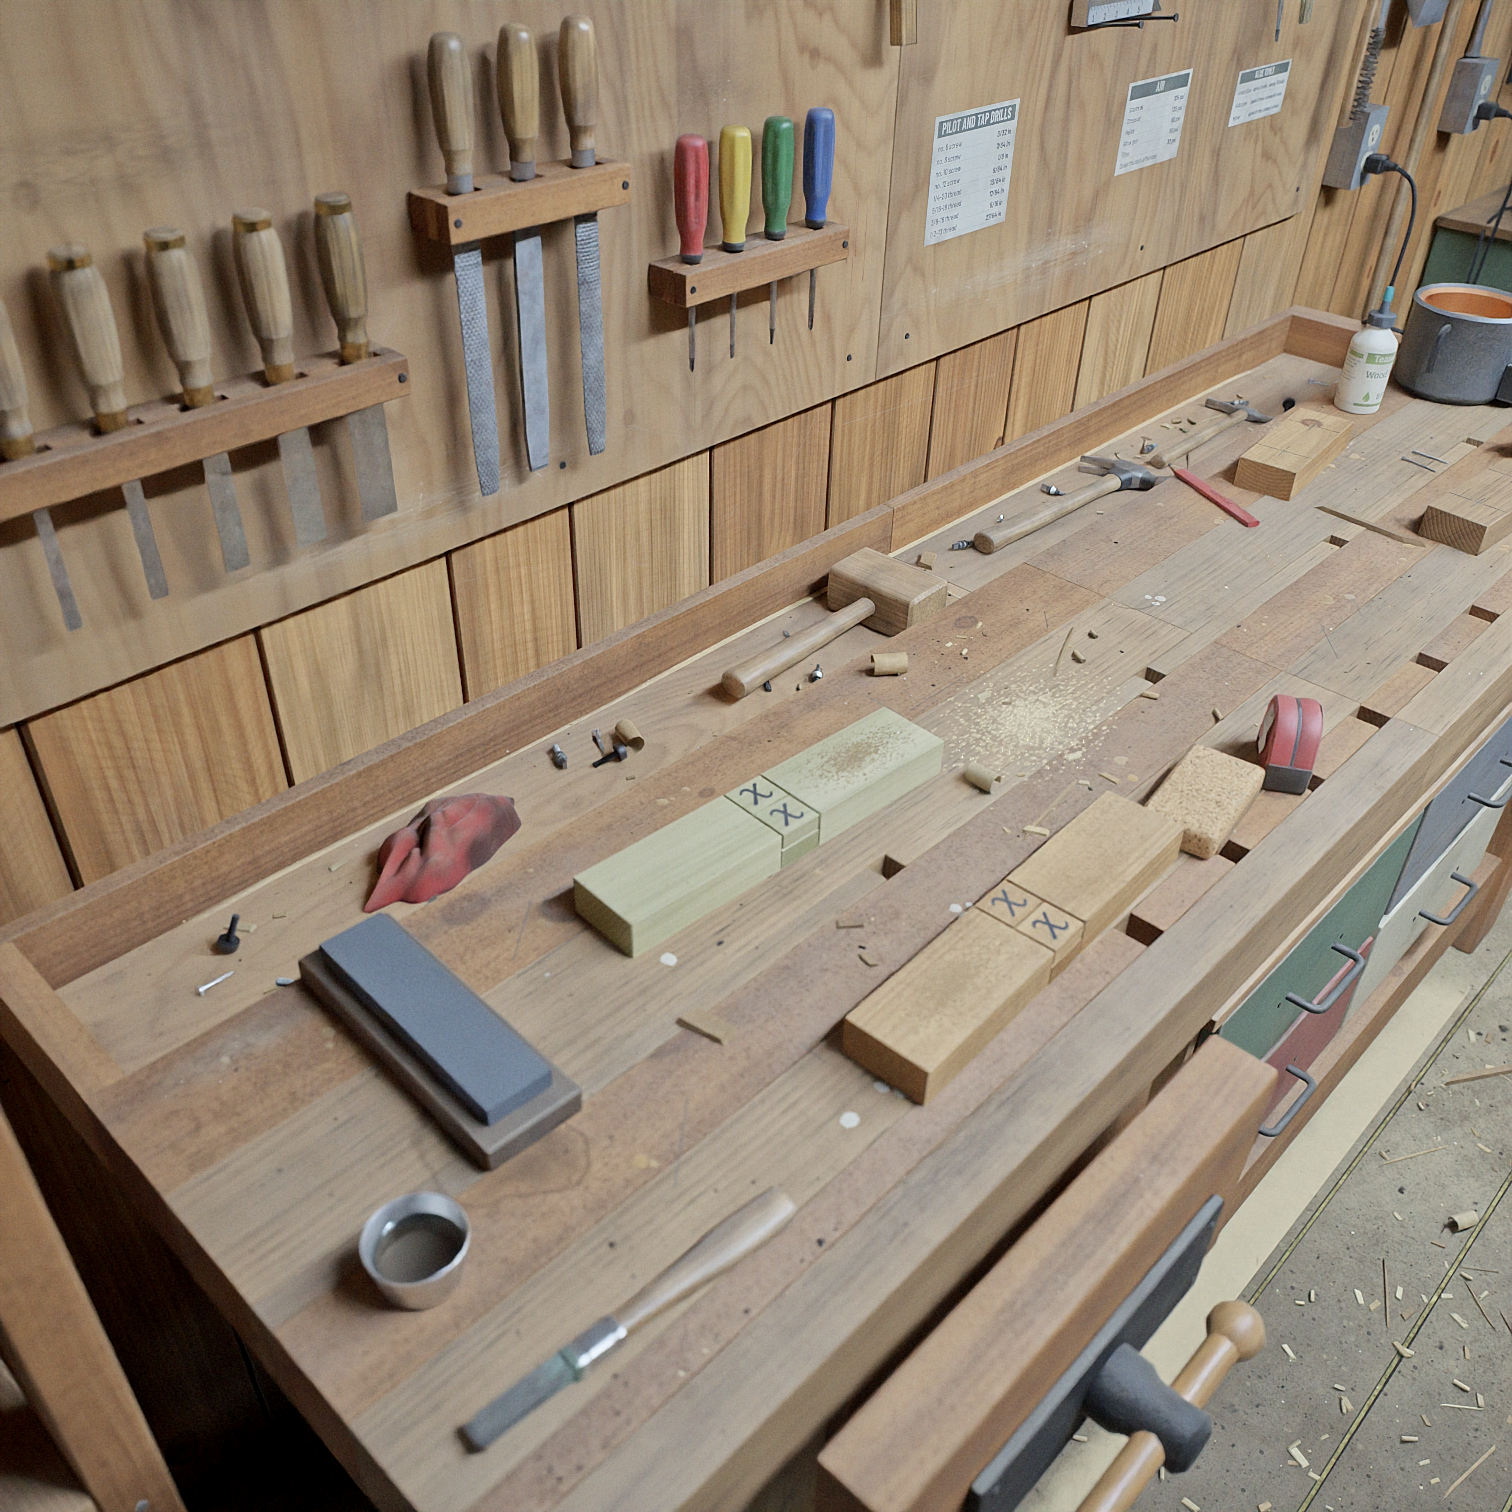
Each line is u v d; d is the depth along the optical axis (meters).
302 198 0.972
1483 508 1.553
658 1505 0.696
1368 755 1.231
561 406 1.228
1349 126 2.028
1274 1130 1.588
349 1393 0.739
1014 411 1.824
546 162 1.103
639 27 1.116
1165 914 1.057
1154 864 1.067
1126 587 1.467
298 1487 1.539
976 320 1.638
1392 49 2.182
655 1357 0.760
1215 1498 1.553
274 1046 0.933
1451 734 1.290
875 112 1.359
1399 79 2.248
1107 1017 0.970
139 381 0.944
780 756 1.211
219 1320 1.450
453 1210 0.797
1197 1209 0.932
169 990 1.056
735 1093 0.909
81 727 1.043
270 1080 0.909
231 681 1.122
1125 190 1.754
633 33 1.114
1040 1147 0.889
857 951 1.018
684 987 0.985
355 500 1.113
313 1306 0.780
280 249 0.936
